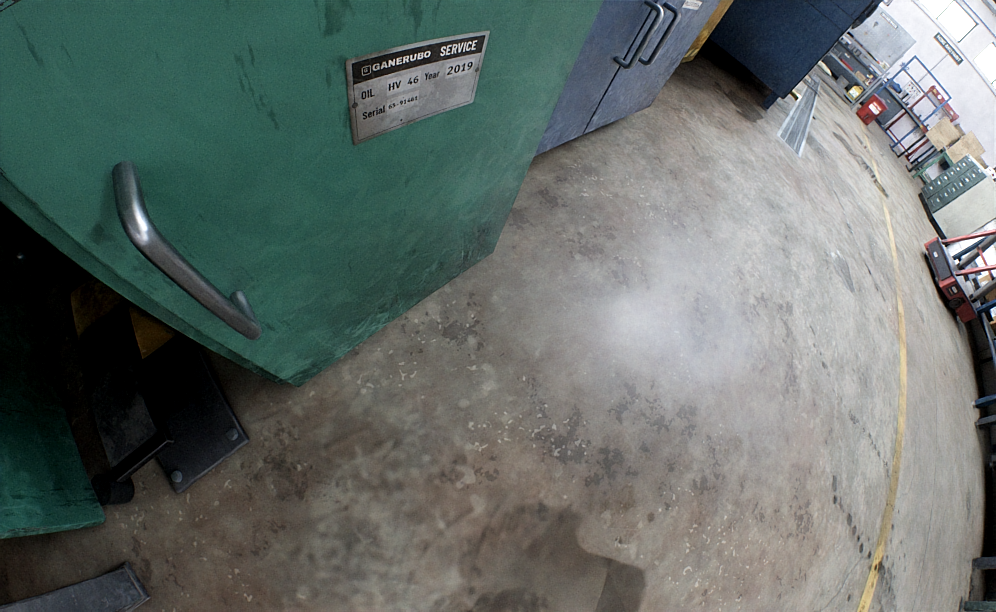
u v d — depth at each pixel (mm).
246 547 296
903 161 4471
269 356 267
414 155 222
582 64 492
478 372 507
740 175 1047
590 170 795
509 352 535
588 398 535
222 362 394
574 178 764
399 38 138
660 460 516
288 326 259
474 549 386
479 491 426
